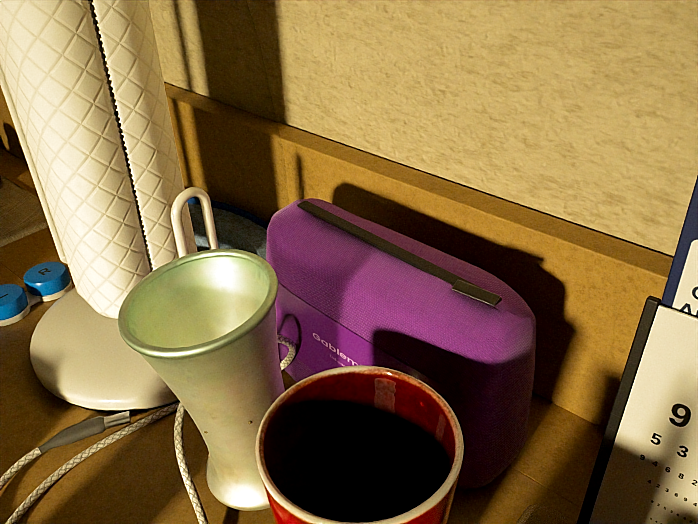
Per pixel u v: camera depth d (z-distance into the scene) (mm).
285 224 377
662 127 302
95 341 427
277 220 380
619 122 314
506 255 368
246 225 509
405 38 375
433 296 313
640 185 321
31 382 424
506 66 341
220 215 523
